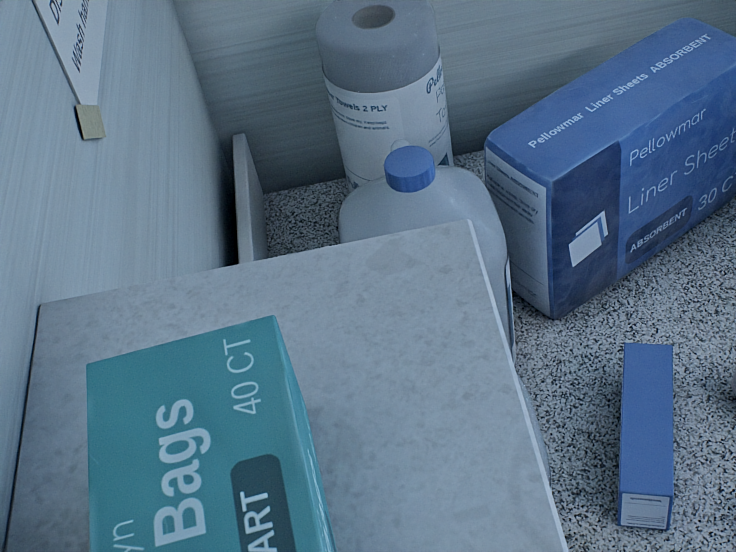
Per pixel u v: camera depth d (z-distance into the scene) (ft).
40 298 1.672
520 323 3.556
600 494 3.053
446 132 3.646
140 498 1.119
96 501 1.125
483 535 1.250
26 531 1.353
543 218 3.159
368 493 1.316
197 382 1.222
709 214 3.717
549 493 1.281
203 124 3.778
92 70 2.278
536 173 3.084
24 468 1.425
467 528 1.260
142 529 1.091
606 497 3.043
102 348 1.562
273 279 1.611
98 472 1.151
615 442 3.169
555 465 3.144
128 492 1.127
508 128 3.224
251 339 1.256
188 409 1.195
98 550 1.081
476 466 1.320
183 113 3.393
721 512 2.955
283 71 3.913
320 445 1.378
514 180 3.174
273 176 4.277
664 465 2.866
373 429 1.384
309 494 1.091
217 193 3.783
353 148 3.584
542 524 1.249
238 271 1.635
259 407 1.182
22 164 1.715
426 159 2.880
